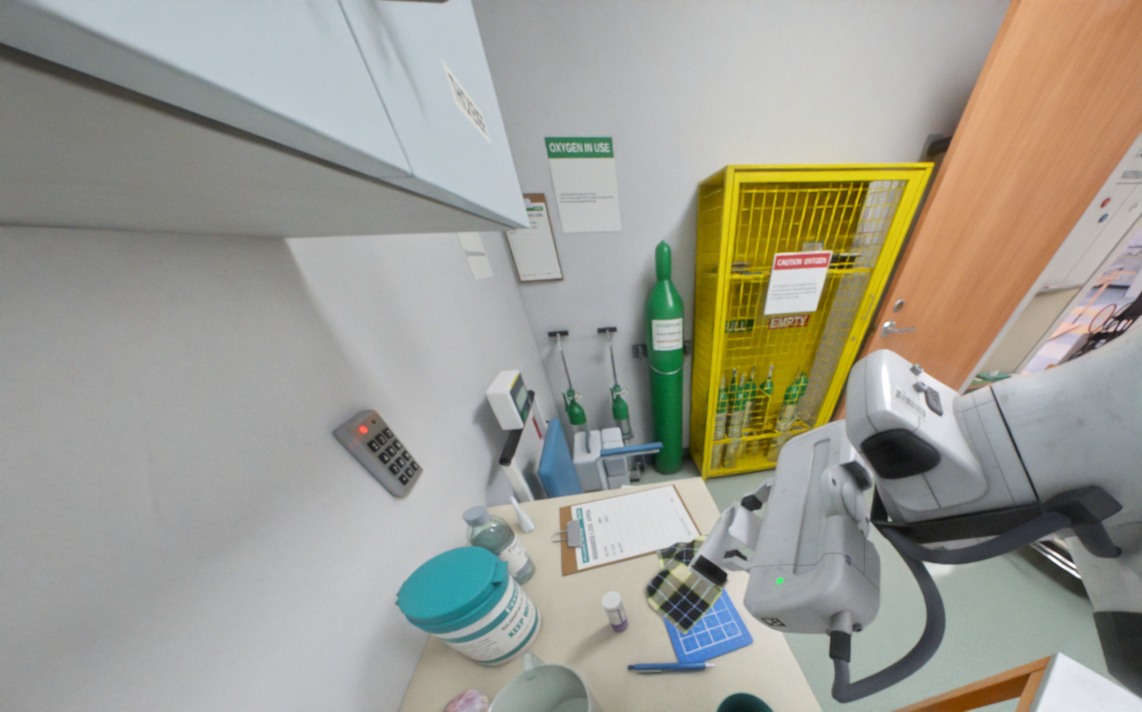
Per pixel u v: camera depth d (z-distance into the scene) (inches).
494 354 40.56
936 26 47.70
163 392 9.85
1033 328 91.45
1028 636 51.80
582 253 58.63
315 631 13.09
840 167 46.12
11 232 7.70
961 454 4.98
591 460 57.70
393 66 5.06
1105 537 4.44
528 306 62.90
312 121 3.23
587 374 75.05
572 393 69.17
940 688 46.28
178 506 9.74
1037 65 42.22
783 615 7.14
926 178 49.10
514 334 51.79
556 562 23.97
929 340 69.72
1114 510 3.97
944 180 49.29
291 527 12.86
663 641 18.85
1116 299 298.12
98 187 4.66
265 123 2.98
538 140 47.91
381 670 15.90
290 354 14.06
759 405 81.99
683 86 46.98
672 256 61.73
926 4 46.04
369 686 15.10
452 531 24.26
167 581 9.25
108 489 8.48
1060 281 81.93
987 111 44.52
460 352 30.94
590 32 42.16
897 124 54.62
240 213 7.42
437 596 13.81
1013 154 48.67
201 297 11.22
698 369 75.63
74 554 7.80
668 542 24.97
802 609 6.64
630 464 86.06
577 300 63.84
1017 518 4.98
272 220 8.77
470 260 37.68
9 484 7.13
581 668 17.79
